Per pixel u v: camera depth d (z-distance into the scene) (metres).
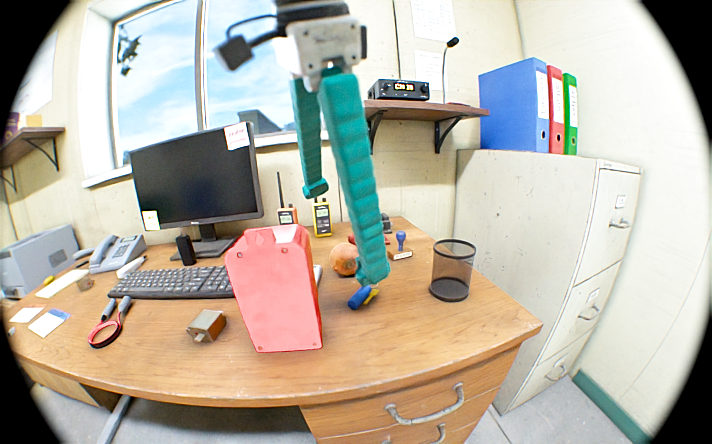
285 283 0.272
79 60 0.437
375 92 0.655
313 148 0.337
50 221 0.611
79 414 0.452
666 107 0.270
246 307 0.276
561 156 0.442
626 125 0.446
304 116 0.269
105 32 0.514
